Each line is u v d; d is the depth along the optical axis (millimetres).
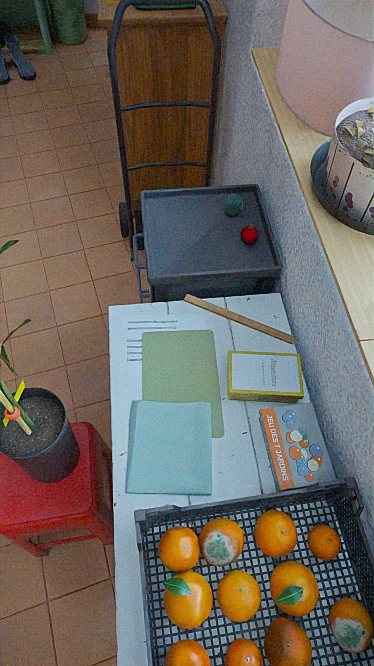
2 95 2792
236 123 1585
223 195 1305
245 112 1445
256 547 847
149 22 1510
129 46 1587
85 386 1751
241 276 1141
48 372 1780
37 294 1983
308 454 903
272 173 1211
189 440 951
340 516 869
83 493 1137
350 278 863
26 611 1353
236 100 1556
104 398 1726
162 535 816
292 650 710
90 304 1960
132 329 1105
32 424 989
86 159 2482
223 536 791
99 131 2620
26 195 2318
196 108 1815
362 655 766
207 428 956
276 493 809
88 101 2778
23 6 3086
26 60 2896
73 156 2493
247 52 1361
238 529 807
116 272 2059
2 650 1301
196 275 1118
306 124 1126
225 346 1086
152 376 1035
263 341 1095
